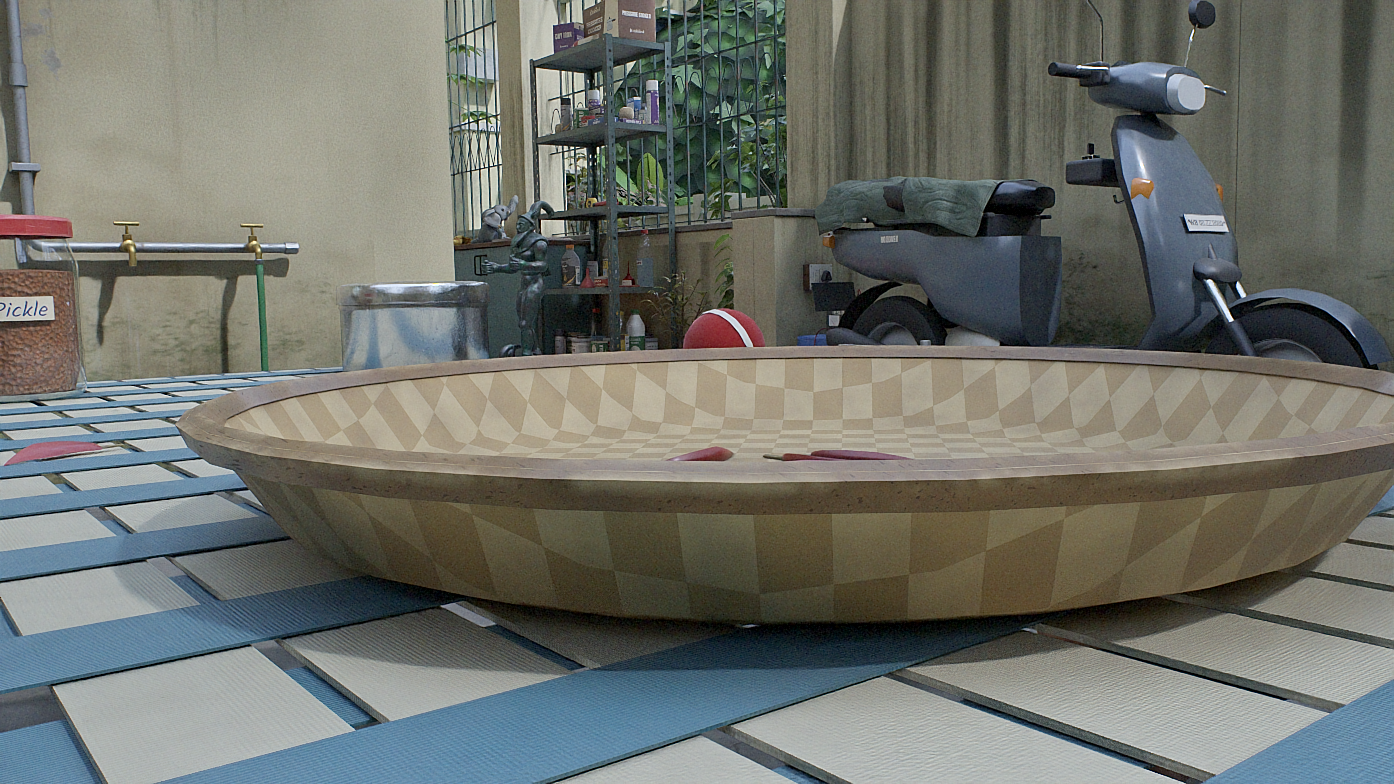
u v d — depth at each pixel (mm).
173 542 379
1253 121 3176
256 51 3042
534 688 233
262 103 3061
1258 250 3192
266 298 3100
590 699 227
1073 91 3622
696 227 5221
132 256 2750
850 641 260
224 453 291
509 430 566
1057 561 245
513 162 6367
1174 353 531
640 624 281
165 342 2951
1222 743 203
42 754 215
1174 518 246
